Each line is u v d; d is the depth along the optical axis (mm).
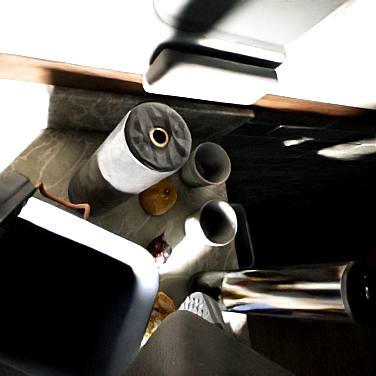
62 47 314
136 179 288
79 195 390
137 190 320
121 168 284
